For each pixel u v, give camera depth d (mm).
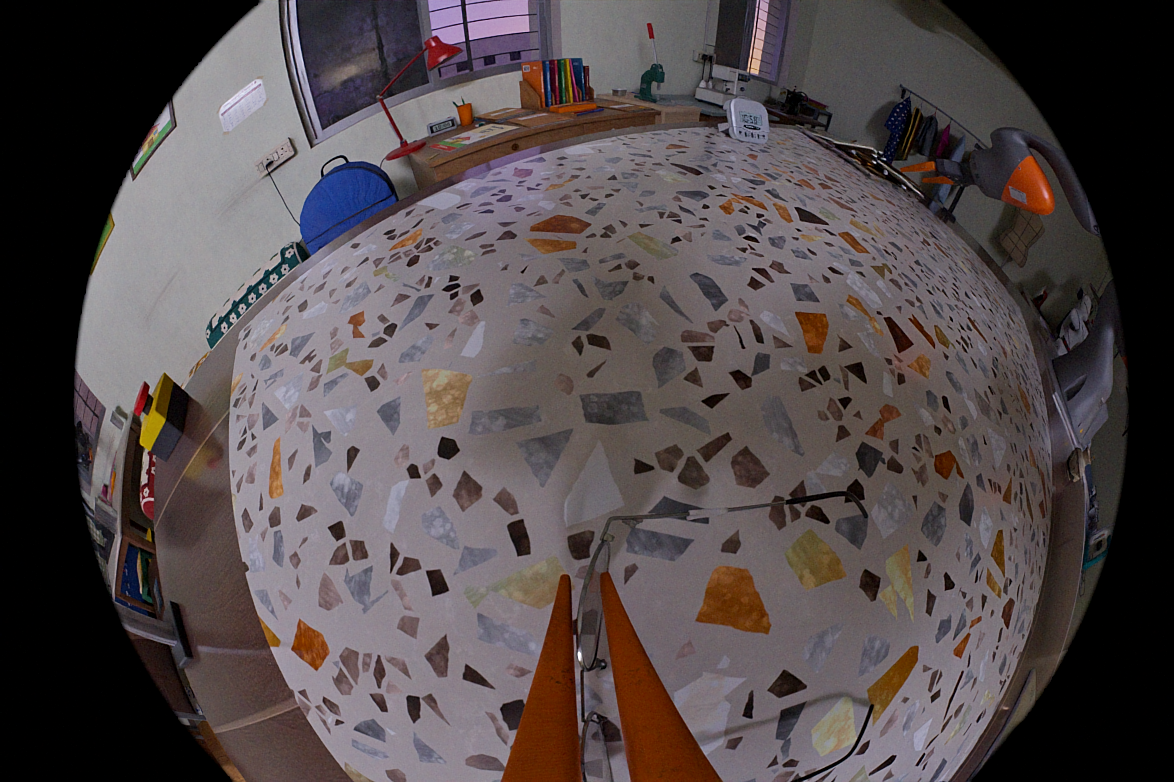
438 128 906
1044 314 767
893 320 201
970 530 112
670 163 321
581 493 139
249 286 701
